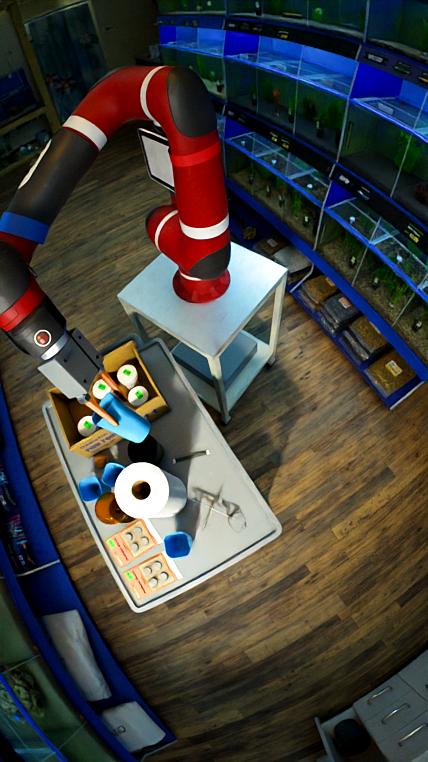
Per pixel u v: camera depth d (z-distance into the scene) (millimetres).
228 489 874
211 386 1636
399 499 1518
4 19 1775
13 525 1495
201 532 829
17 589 1176
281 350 1938
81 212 2700
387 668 1123
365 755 720
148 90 388
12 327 399
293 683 1155
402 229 1165
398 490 1539
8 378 2002
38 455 1760
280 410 1783
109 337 2068
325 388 1817
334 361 1883
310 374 1860
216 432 934
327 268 1791
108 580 1449
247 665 1223
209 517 845
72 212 2719
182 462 915
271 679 1176
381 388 1740
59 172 447
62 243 2531
